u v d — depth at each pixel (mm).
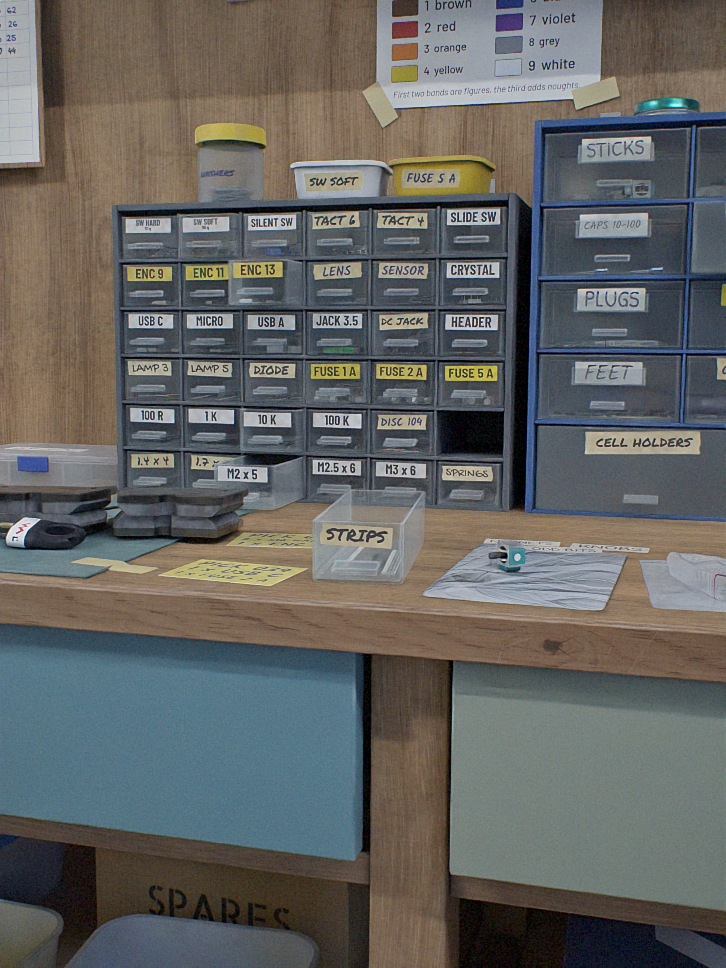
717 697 544
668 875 562
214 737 621
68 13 1121
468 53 1020
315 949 832
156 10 1096
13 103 1131
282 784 613
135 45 1106
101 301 1150
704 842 555
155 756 632
